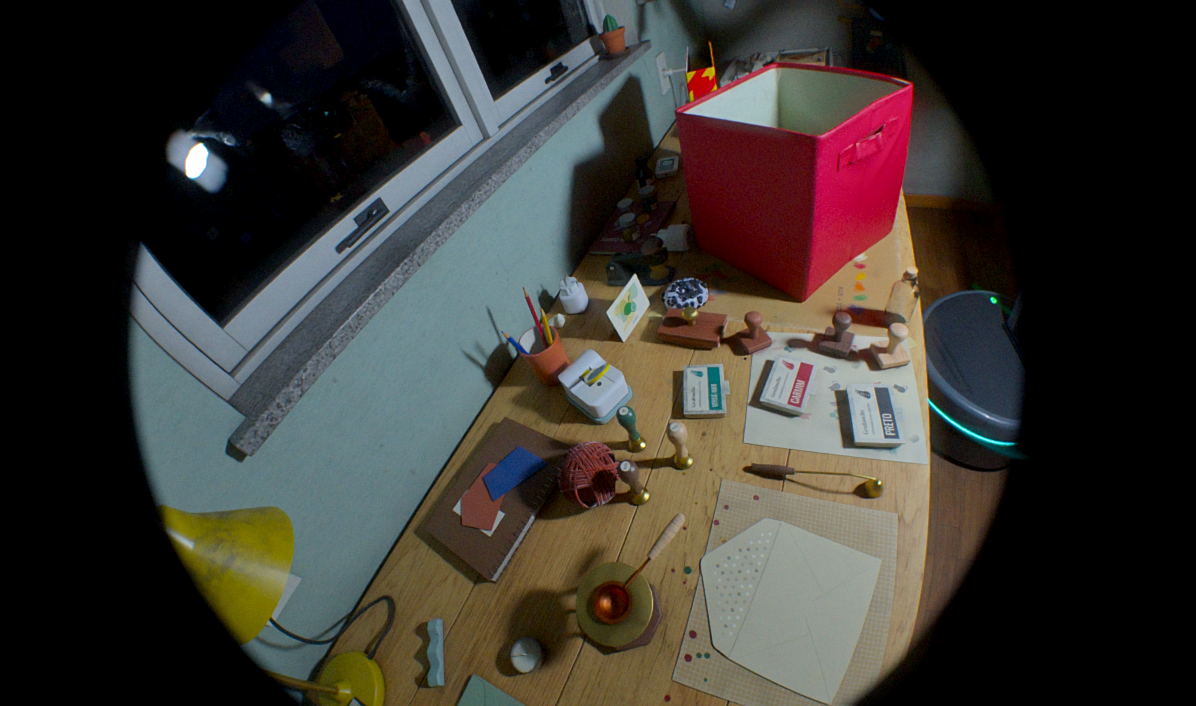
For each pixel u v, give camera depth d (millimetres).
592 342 735
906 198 1723
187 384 341
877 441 444
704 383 582
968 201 1559
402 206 636
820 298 633
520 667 408
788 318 628
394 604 510
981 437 863
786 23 1436
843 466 454
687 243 832
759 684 340
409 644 469
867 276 630
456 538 538
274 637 427
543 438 606
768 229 606
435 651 440
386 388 552
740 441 521
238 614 204
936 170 1561
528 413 670
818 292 643
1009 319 911
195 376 398
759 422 528
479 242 666
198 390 351
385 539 577
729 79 1419
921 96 1368
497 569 491
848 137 468
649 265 776
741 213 638
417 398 601
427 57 618
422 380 604
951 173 1528
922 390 476
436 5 584
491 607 475
